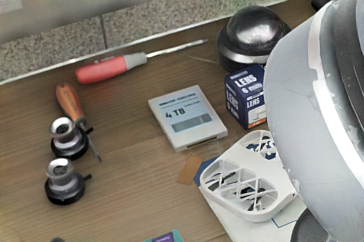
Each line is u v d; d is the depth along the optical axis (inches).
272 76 8.74
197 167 37.27
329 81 8.11
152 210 35.25
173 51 43.69
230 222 34.94
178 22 45.78
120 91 41.05
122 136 38.61
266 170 35.13
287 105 8.41
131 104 40.35
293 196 35.13
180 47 43.55
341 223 8.36
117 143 38.24
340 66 8.11
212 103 40.67
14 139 38.10
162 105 39.81
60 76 41.75
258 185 35.13
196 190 36.26
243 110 38.45
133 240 33.95
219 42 42.11
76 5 40.75
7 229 33.95
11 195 35.42
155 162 37.43
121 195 35.80
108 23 43.34
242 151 35.98
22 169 36.65
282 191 34.61
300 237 33.06
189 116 39.30
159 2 44.22
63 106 38.93
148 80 41.79
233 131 39.22
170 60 43.10
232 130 39.27
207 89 41.45
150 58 43.16
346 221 8.34
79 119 38.39
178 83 41.71
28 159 37.15
